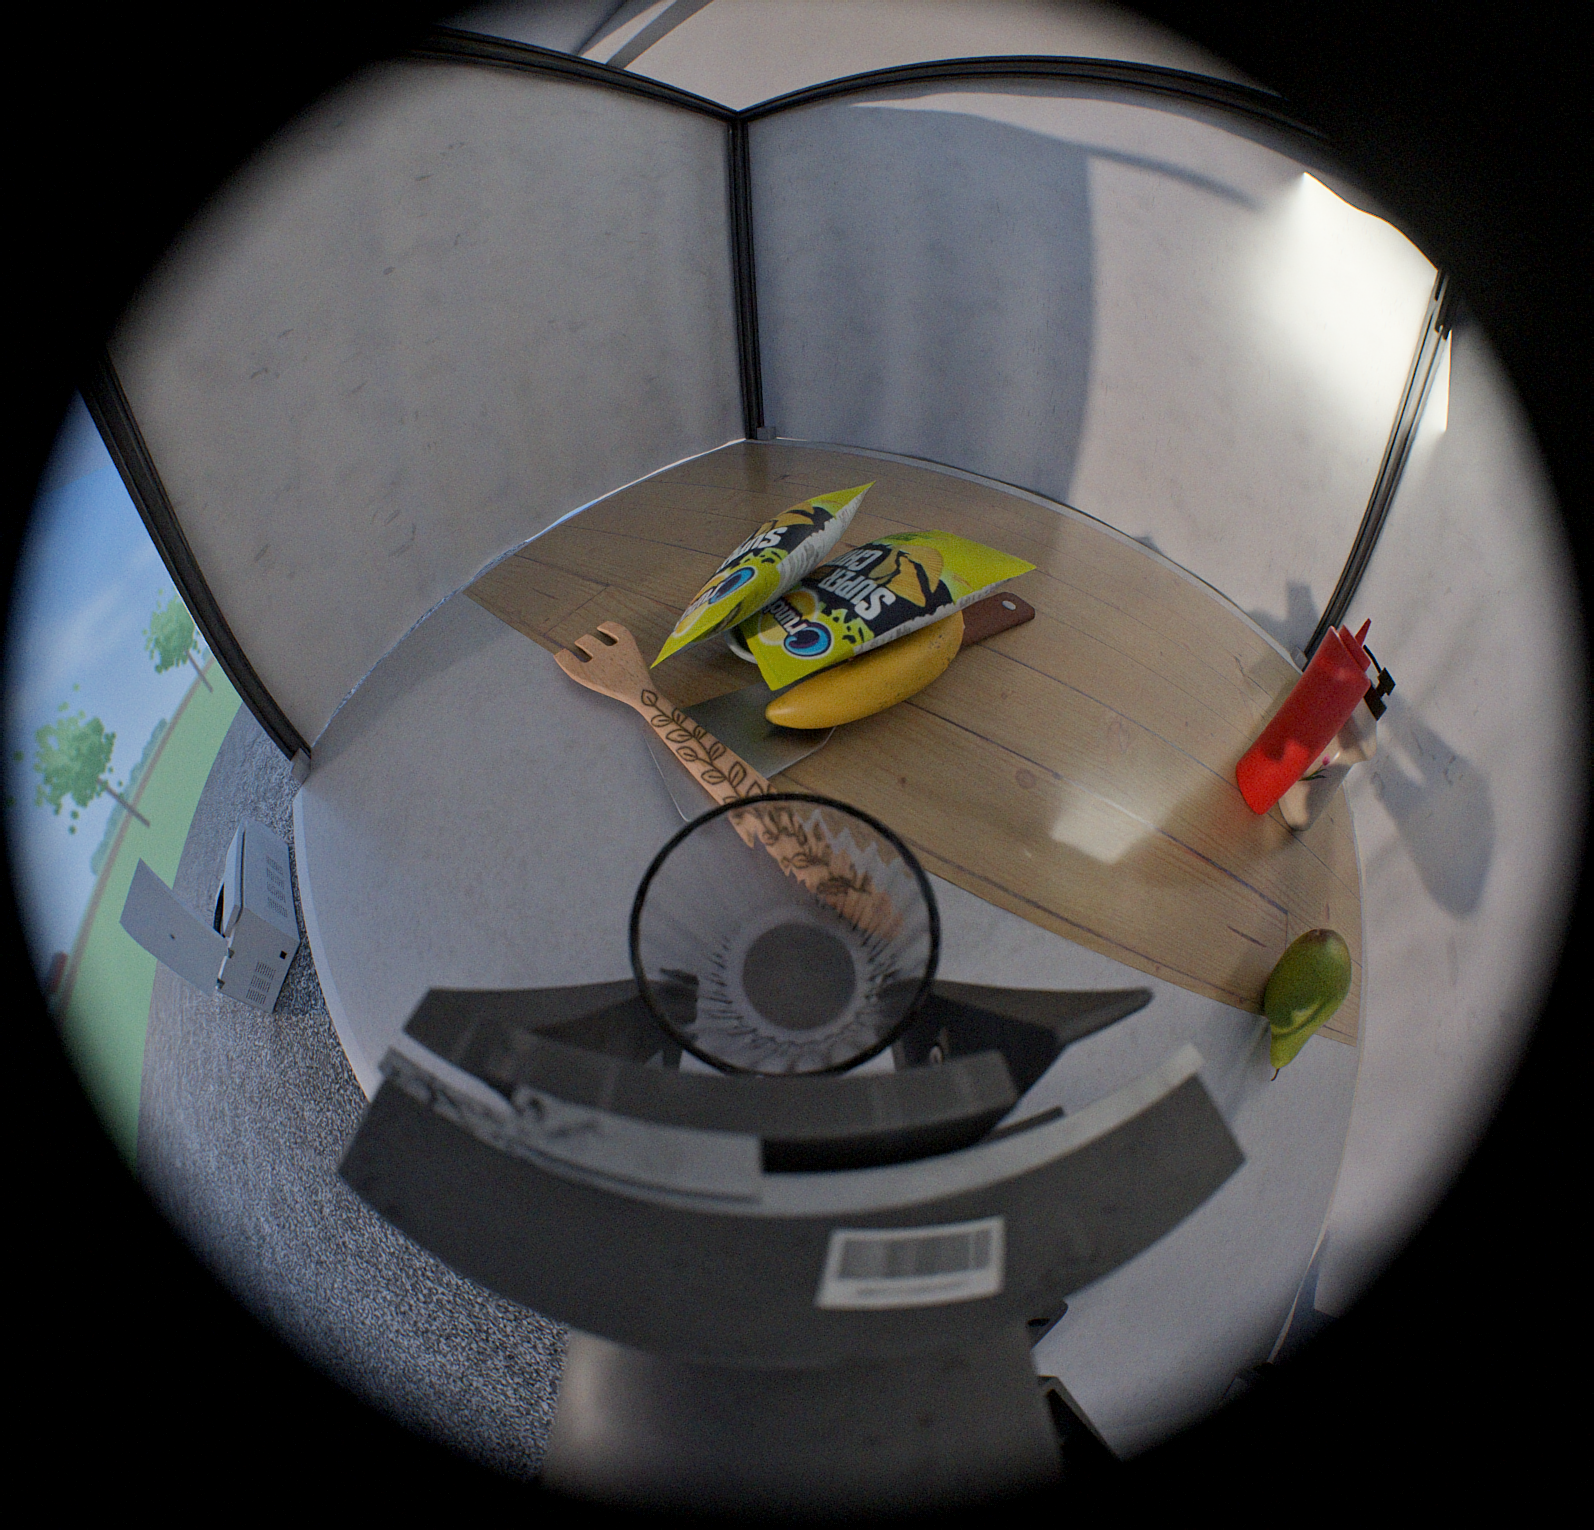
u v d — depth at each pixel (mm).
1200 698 248
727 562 222
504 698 269
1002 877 179
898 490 485
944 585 195
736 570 197
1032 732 232
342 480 173
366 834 190
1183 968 127
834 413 628
